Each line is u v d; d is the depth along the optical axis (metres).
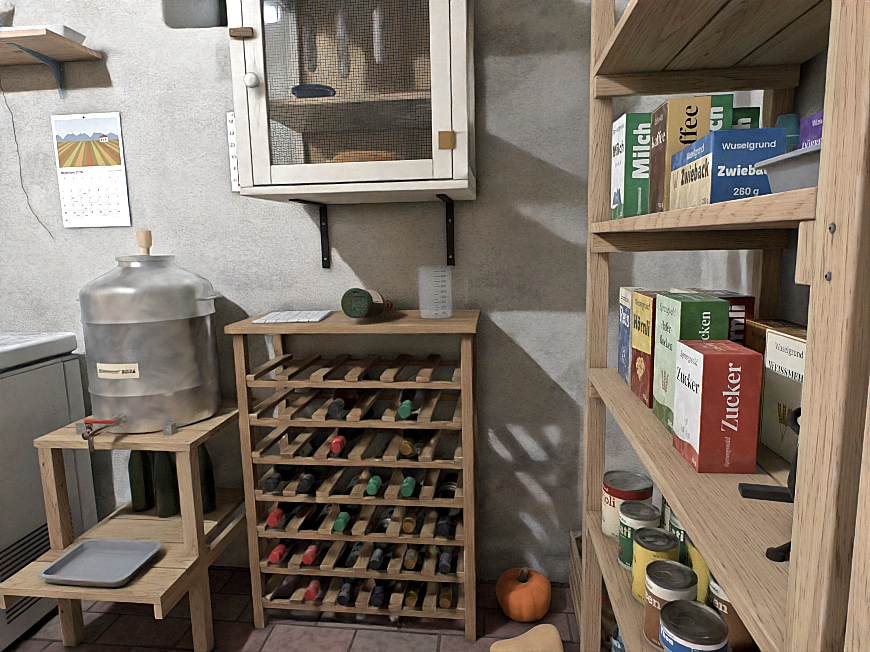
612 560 1.081
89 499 1.849
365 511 1.661
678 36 0.918
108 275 1.521
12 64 1.772
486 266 1.704
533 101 1.624
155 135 1.766
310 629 1.626
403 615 1.577
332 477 1.642
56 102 1.791
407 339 1.770
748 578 0.470
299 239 1.768
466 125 1.262
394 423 1.495
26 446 1.605
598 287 1.206
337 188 1.317
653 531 0.984
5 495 1.537
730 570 0.481
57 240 1.858
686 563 0.955
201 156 1.759
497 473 1.800
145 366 1.489
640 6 0.794
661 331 0.860
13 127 1.818
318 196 1.422
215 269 1.806
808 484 0.348
